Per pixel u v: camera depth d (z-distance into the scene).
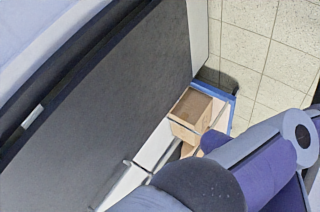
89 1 0.804
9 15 0.662
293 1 1.005
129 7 0.930
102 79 0.891
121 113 1.091
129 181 2.091
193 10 1.227
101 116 0.980
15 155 0.692
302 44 1.151
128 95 1.077
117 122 1.095
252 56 1.447
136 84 1.092
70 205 1.052
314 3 0.937
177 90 1.489
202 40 1.481
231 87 1.812
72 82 0.810
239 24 1.322
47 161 0.822
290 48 1.221
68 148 0.890
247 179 0.054
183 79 1.493
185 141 2.083
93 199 1.205
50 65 0.748
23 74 0.715
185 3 1.134
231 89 1.831
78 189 1.055
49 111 0.760
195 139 1.840
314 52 1.134
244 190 0.053
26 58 0.700
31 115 0.756
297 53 1.214
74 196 1.051
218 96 1.697
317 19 0.987
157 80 1.233
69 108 0.812
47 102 1.020
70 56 0.801
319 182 0.367
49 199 0.910
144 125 1.325
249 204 0.053
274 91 1.553
